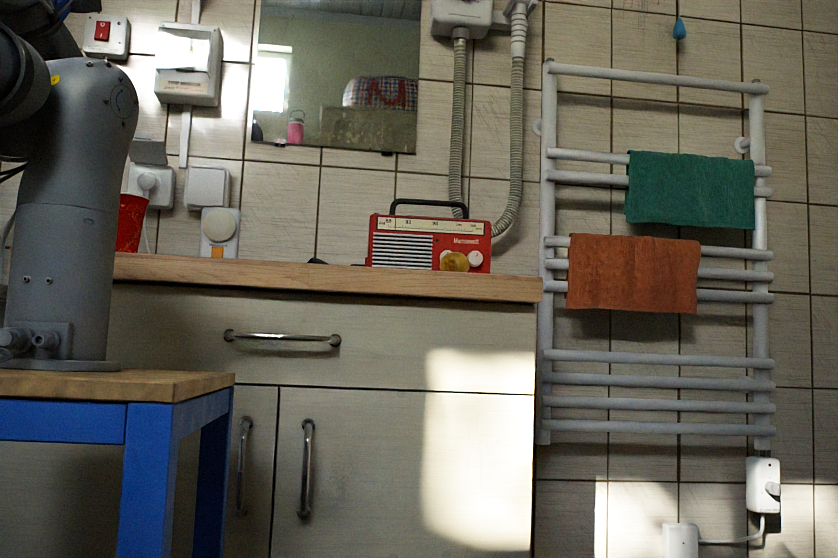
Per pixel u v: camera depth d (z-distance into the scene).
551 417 1.532
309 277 1.121
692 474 1.557
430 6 1.582
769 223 1.648
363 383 1.142
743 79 1.683
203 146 1.505
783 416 1.599
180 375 0.716
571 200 1.594
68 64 0.721
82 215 0.708
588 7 1.653
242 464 1.061
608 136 1.623
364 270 1.133
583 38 1.643
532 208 1.580
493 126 1.591
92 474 1.075
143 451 0.539
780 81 1.695
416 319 1.164
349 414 1.134
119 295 1.110
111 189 0.737
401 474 1.133
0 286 1.186
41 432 0.534
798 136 1.684
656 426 1.460
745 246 1.636
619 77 1.542
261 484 1.105
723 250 1.522
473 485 1.145
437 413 1.151
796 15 1.721
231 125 1.518
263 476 1.106
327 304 1.149
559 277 1.570
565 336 1.556
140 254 1.093
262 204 1.507
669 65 1.663
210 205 1.433
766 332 1.533
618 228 1.600
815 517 1.581
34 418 0.534
